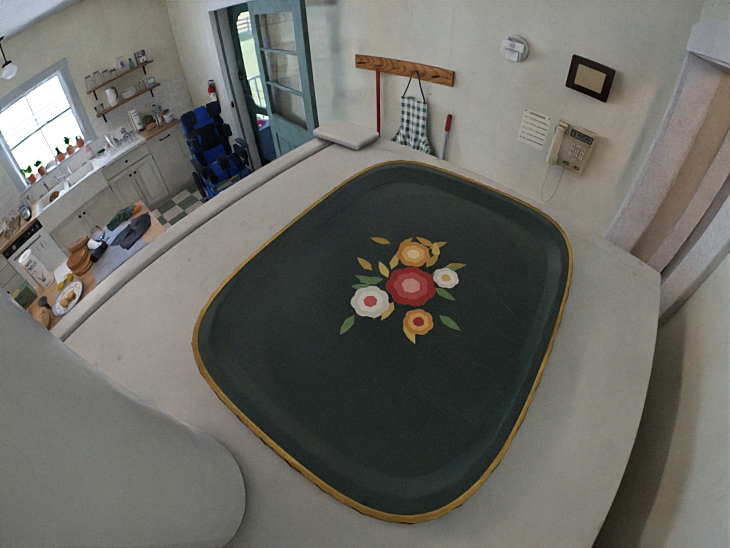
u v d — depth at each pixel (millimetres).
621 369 277
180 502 131
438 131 1664
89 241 1578
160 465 127
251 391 275
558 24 872
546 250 388
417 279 365
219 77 2656
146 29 2368
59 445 67
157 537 107
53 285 1435
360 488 215
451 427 257
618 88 880
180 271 389
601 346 298
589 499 198
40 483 52
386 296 351
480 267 374
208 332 308
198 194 3466
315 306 345
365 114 1920
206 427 260
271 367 300
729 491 106
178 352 312
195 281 377
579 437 239
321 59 1807
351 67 1718
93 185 2475
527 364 279
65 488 62
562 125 1112
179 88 3187
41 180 2240
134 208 1808
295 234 404
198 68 2825
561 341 307
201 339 303
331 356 307
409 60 1456
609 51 805
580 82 951
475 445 240
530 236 408
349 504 205
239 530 200
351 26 1496
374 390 284
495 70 1210
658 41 629
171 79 3026
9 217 2039
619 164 1080
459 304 341
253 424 248
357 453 246
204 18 2170
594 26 777
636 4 592
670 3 488
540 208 453
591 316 324
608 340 302
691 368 272
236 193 503
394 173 492
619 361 283
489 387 279
